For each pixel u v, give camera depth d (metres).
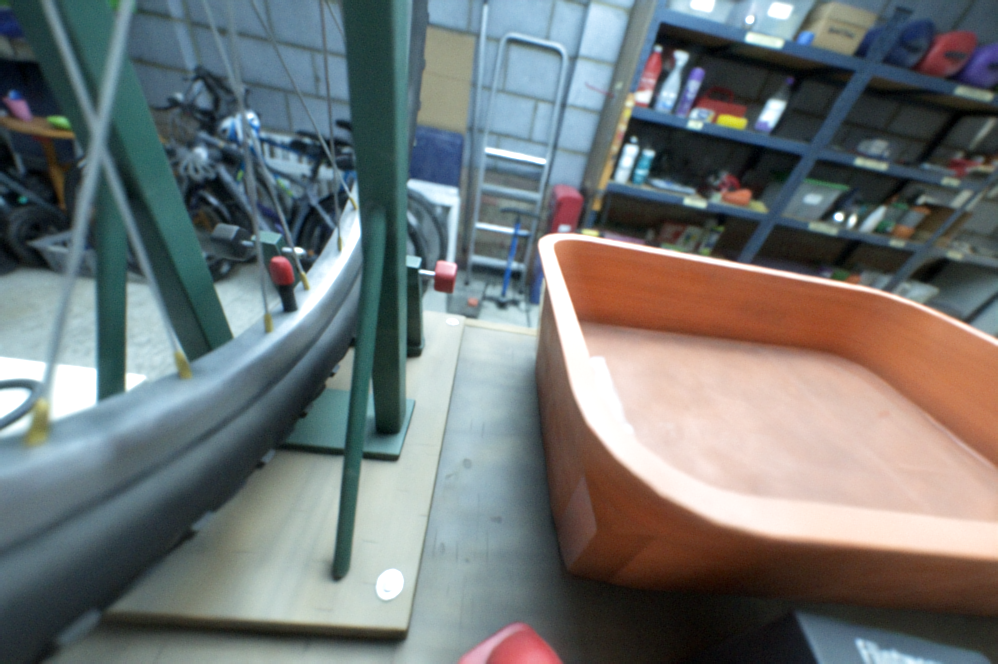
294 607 0.176
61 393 0.270
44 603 0.080
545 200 2.295
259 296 1.943
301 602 0.178
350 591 0.186
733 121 1.775
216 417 0.142
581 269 0.379
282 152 2.229
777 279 0.389
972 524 0.134
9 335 1.408
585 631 0.204
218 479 0.133
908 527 0.128
